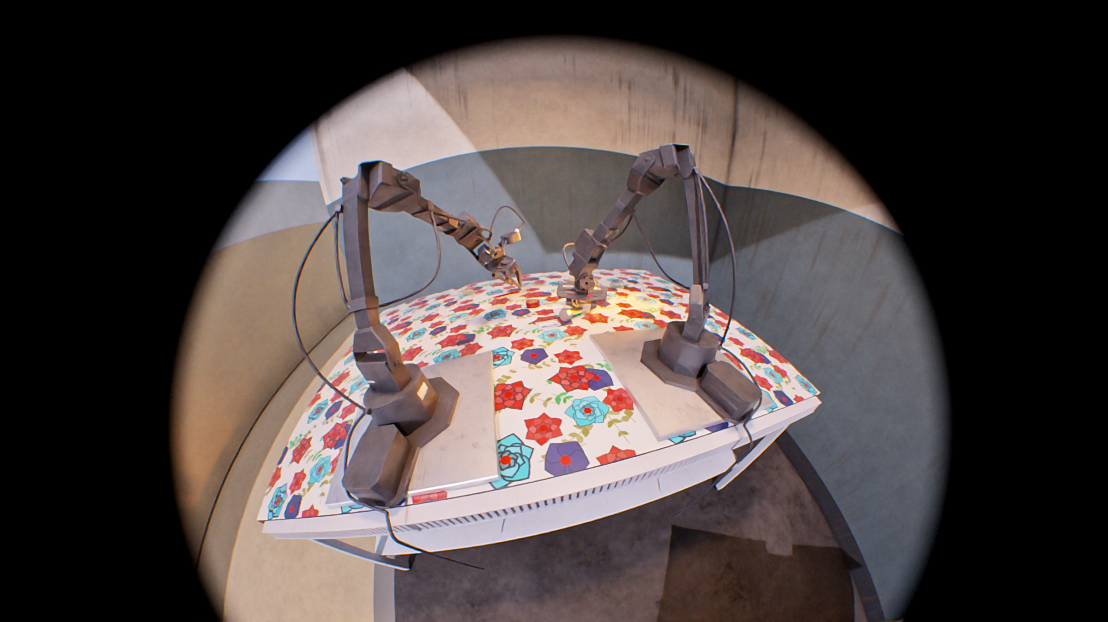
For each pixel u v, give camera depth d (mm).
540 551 870
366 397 312
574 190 851
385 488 255
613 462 338
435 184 658
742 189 716
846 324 526
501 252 518
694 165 186
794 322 835
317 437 382
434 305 876
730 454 873
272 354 1849
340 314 3617
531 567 826
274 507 252
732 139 507
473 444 344
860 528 517
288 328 2140
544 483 318
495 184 750
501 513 311
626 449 347
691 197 224
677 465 349
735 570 731
